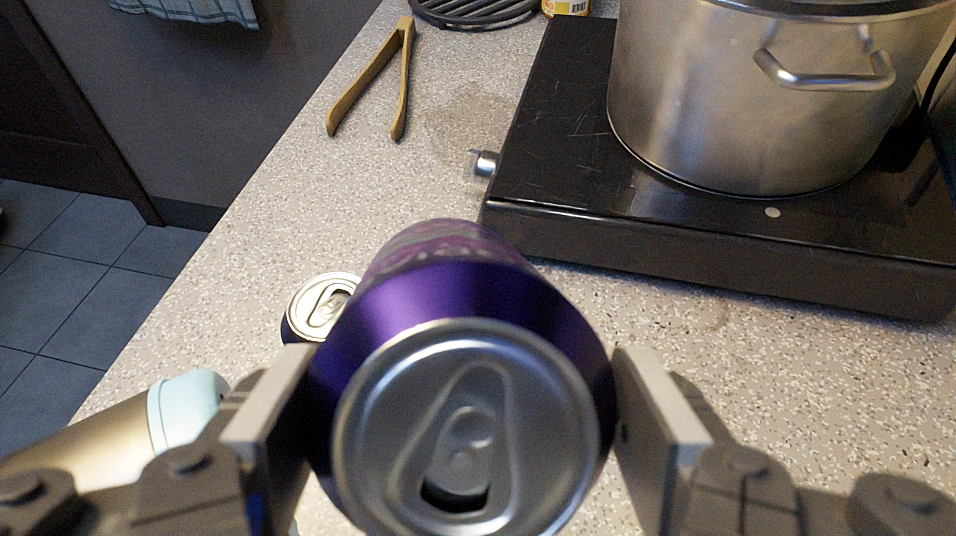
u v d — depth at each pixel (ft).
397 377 0.318
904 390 1.313
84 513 0.259
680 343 1.416
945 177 1.730
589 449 0.334
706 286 1.520
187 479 0.256
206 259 1.661
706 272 1.441
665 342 1.419
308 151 1.947
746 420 1.285
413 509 0.337
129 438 0.627
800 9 1.072
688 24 1.199
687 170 1.419
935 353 1.367
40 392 4.786
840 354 1.377
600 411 0.347
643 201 1.426
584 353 0.347
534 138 1.598
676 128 1.366
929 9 1.066
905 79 1.219
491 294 0.337
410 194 1.792
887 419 1.272
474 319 0.315
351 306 0.352
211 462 0.268
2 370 4.938
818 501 0.272
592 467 0.334
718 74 1.220
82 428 0.658
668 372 0.391
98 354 4.994
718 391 1.332
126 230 5.927
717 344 1.409
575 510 0.337
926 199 1.386
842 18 1.058
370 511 0.331
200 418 0.640
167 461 0.260
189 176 5.247
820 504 0.271
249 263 1.644
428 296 0.335
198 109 4.580
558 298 0.357
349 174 1.864
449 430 0.324
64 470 0.261
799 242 1.324
